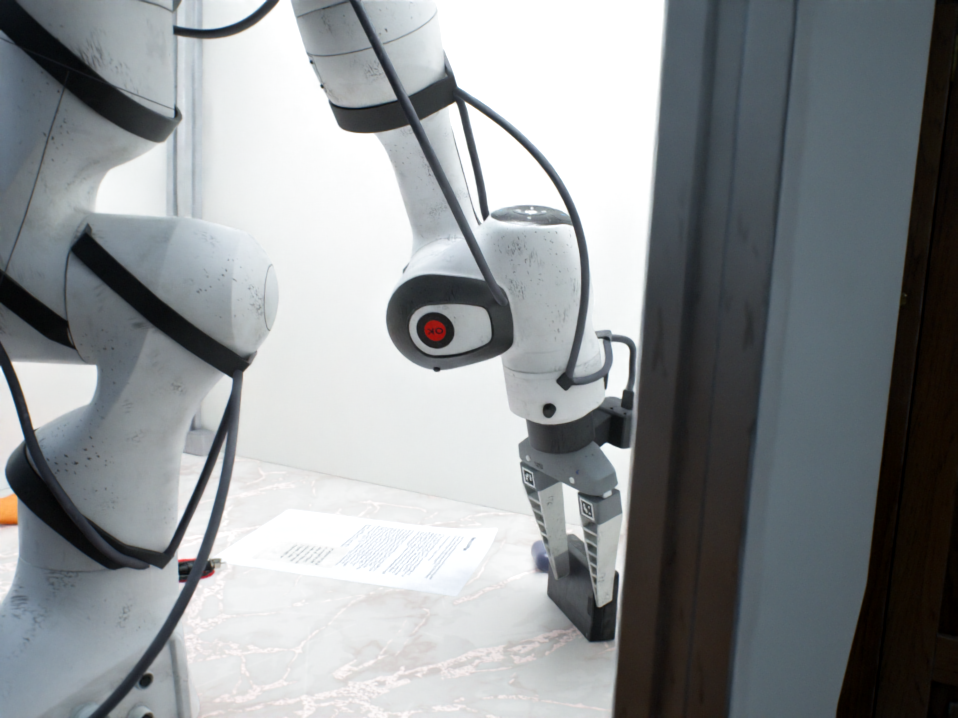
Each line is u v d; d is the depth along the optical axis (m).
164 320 0.593
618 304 1.156
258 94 1.388
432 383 1.298
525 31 1.174
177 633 0.656
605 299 1.163
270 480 1.356
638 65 1.110
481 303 0.723
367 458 1.366
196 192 1.450
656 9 1.093
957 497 1.275
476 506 1.278
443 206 0.825
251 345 0.634
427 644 0.842
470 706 0.735
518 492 1.252
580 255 0.706
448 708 0.730
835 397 0.433
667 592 0.300
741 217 0.270
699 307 0.288
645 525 0.294
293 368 1.414
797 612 0.386
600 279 1.163
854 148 0.383
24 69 0.562
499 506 1.269
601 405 0.849
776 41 0.260
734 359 0.275
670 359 0.285
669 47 0.274
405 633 0.862
